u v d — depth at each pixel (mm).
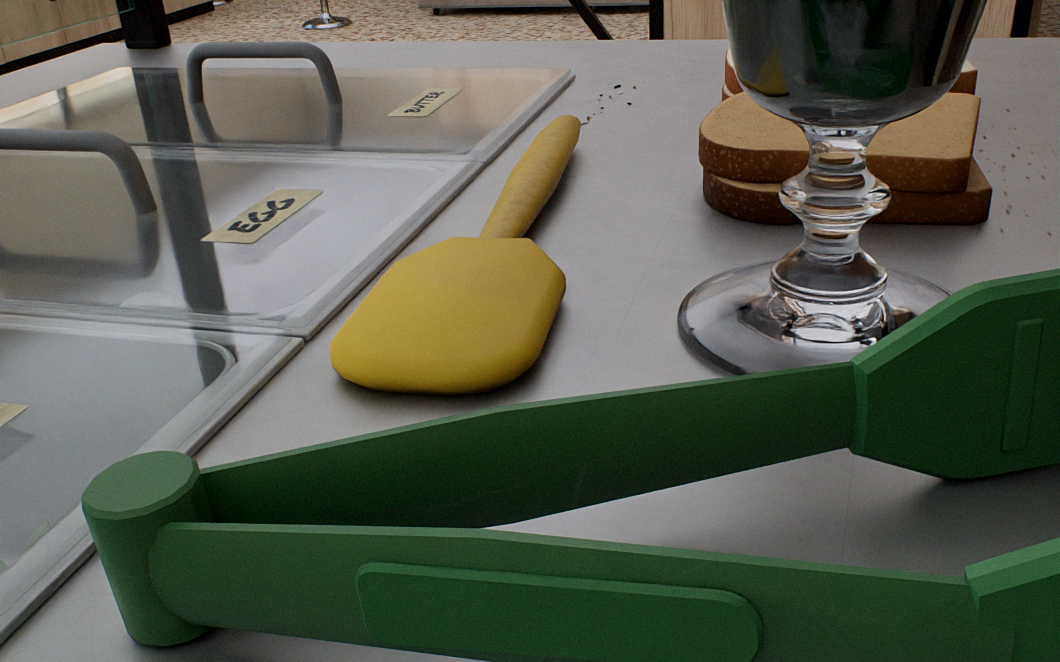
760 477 235
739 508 225
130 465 196
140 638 195
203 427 264
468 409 271
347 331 292
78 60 765
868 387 212
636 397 207
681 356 290
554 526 223
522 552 167
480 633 173
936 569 204
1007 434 222
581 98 569
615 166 453
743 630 160
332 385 287
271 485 201
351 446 201
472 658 181
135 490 188
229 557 181
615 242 372
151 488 188
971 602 152
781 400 212
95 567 220
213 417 269
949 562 205
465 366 272
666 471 215
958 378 214
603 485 213
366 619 178
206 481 199
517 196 384
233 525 182
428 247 346
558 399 207
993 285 209
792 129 397
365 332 291
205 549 182
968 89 469
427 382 273
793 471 237
